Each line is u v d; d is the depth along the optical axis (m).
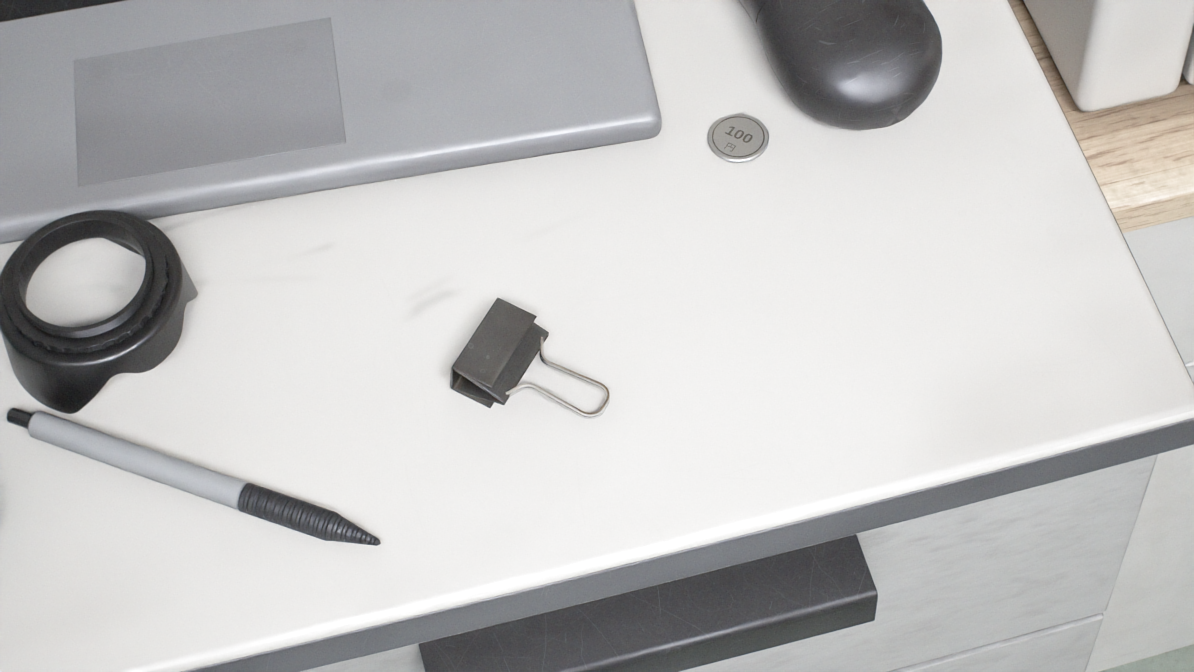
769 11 0.838
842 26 0.823
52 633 0.733
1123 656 1.411
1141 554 1.286
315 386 0.785
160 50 0.853
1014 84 0.852
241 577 0.743
